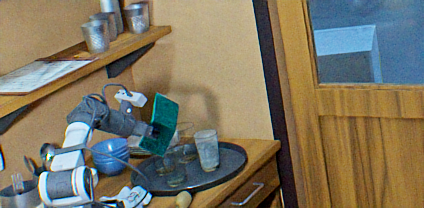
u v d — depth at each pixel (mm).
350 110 2788
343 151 2851
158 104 2321
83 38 2819
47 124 2668
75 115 2083
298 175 2913
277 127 2849
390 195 2825
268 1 2758
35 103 2626
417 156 2750
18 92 2314
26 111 2594
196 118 2981
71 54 2661
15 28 2564
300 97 2848
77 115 2079
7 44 2535
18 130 2565
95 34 2614
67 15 2757
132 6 2854
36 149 2626
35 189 2402
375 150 2804
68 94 2752
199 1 2855
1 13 2518
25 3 2601
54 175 1905
